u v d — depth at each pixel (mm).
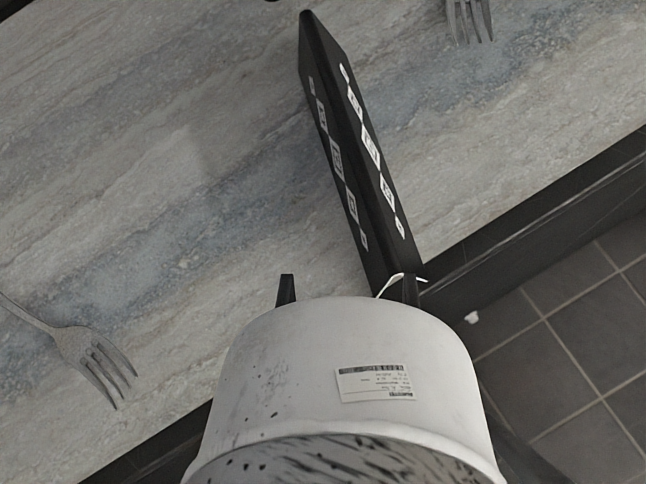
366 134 290
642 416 1146
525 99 304
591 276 1229
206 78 346
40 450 308
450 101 312
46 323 316
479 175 299
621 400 1160
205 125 338
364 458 95
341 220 307
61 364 318
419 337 139
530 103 303
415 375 128
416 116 313
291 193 317
